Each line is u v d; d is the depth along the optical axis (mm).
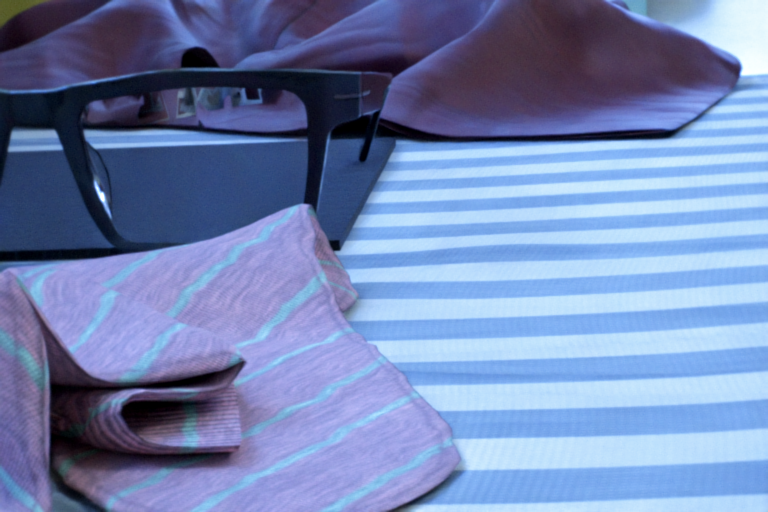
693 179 588
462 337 424
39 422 327
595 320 433
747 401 368
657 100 731
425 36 759
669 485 324
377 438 349
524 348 413
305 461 338
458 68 706
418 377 395
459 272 483
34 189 609
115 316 391
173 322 383
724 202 551
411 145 675
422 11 766
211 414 359
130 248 508
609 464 337
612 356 404
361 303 455
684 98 733
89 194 506
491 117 699
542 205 561
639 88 741
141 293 430
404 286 469
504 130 681
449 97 698
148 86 500
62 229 545
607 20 753
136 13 812
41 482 323
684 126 686
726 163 610
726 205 547
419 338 425
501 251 499
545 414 367
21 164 657
